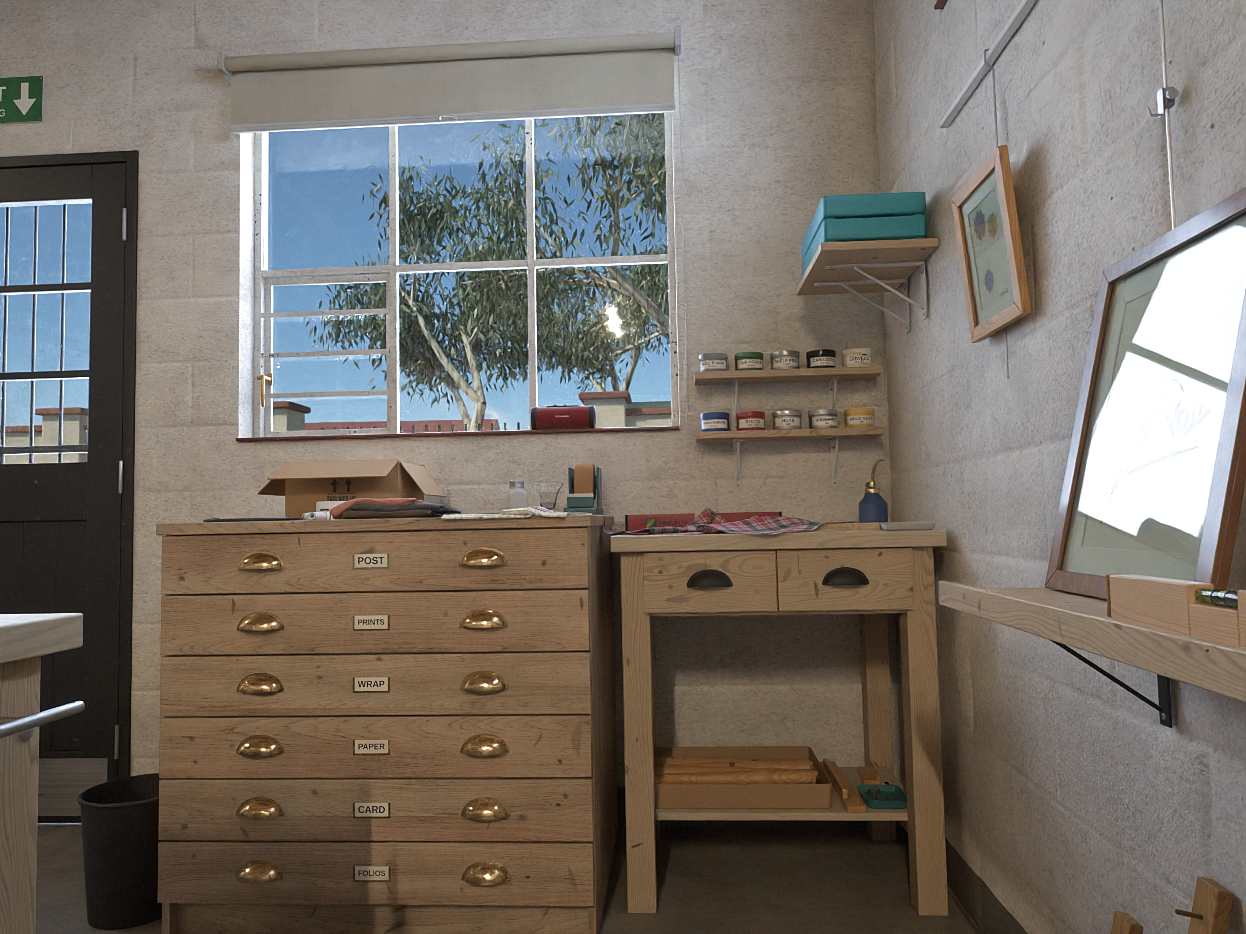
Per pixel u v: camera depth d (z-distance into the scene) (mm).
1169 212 1049
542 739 1750
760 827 2394
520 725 1754
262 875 1747
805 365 2462
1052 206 1362
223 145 2615
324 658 1788
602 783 1957
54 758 2536
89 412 2591
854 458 2435
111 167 2632
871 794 2046
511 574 1774
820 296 2469
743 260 2492
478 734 1757
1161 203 1061
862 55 2502
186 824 1786
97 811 1859
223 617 1807
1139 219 1111
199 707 1799
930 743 1868
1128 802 1176
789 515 2440
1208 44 966
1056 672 1388
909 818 1905
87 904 1887
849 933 1776
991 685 1680
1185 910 1048
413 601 1783
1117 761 1201
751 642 2425
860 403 2447
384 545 1794
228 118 2618
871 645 2308
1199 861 1017
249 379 2638
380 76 2557
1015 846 1586
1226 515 797
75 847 2348
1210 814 1002
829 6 2518
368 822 1762
